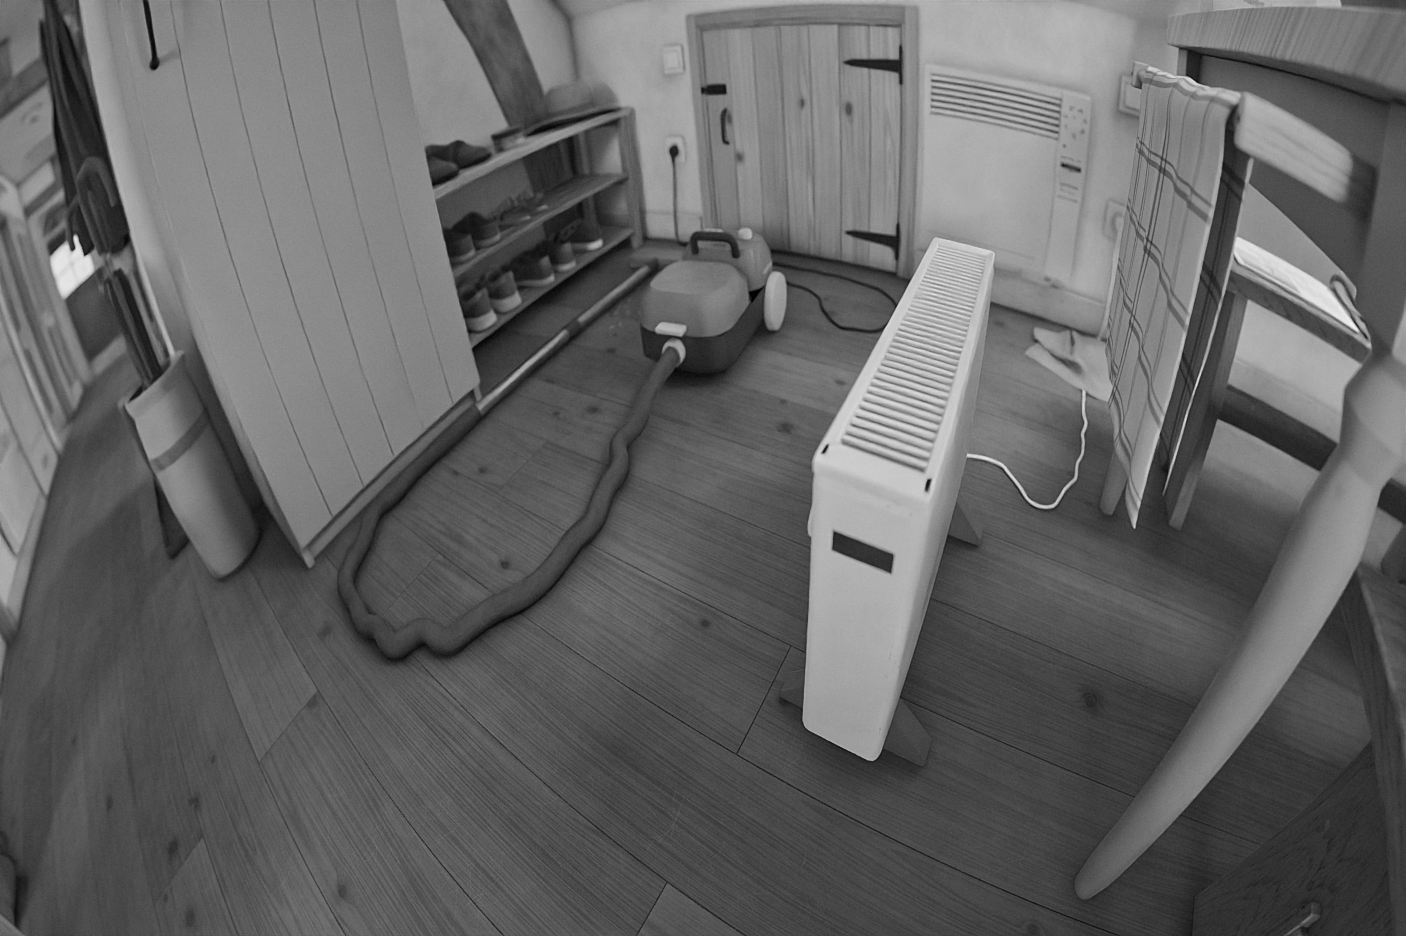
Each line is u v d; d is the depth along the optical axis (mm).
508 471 1189
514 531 1054
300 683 841
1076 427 1071
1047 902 501
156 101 506
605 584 937
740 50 1551
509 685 817
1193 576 751
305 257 875
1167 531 832
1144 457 384
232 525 1045
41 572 1274
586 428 1261
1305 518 207
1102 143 1080
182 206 617
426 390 1228
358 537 1041
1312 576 200
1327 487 186
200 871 577
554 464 1184
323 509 1042
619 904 589
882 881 569
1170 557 791
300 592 1005
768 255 1388
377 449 1141
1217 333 681
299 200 828
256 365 836
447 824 666
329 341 973
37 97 1564
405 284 1104
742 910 572
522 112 1756
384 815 674
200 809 653
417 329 1164
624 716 765
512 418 1337
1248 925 300
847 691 559
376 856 631
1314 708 504
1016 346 1322
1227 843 453
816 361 1344
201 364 1035
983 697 703
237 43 604
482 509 1112
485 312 1538
